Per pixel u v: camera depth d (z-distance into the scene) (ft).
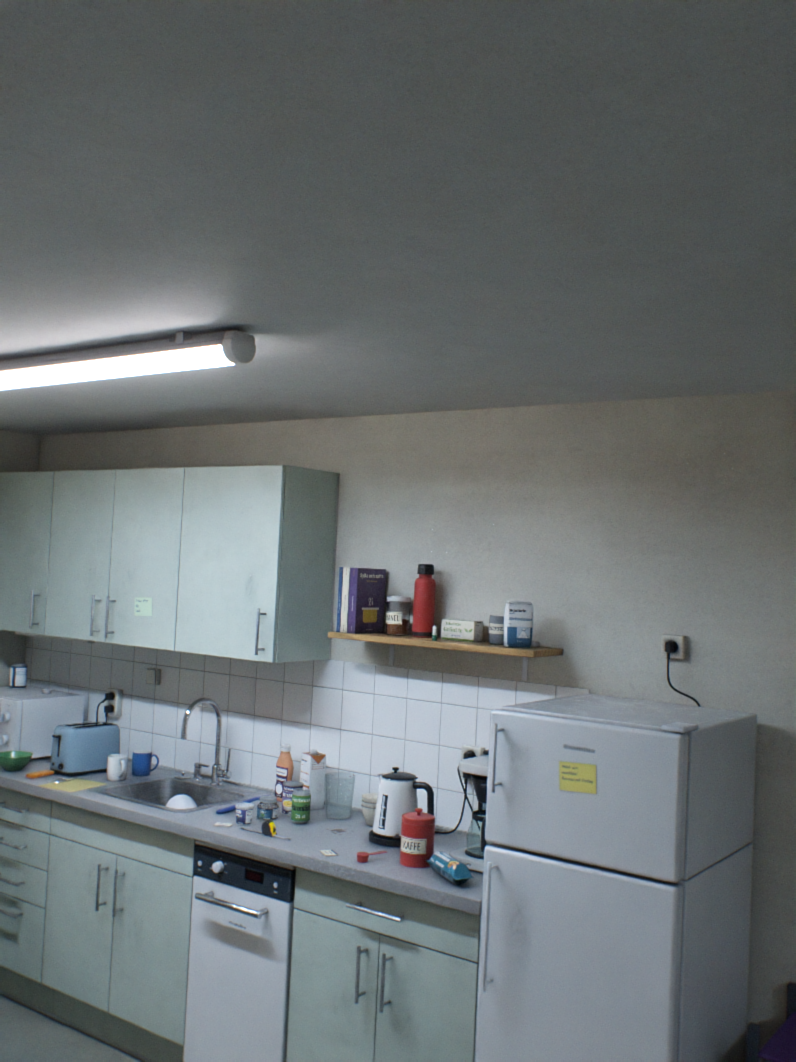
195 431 15.004
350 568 12.415
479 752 11.812
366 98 4.284
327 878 10.748
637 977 8.509
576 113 4.331
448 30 3.715
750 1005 10.040
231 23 3.737
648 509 10.949
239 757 14.083
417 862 10.514
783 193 5.100
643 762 8.591
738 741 9.550
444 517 12.429
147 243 6.401
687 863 8.549
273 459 14.088
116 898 12.598
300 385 11.205
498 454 12.049
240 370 10.494
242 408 13.076
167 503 13.654
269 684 13.849
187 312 8.139
